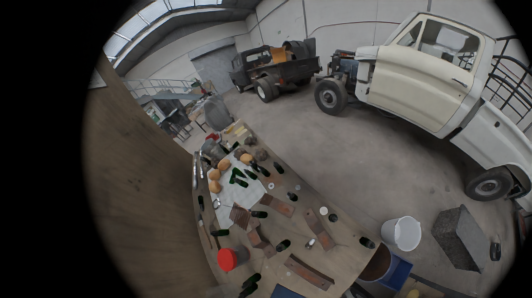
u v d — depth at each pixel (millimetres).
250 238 230
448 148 1195
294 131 1847
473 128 357
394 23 1343
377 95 1097
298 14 2605
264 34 4434
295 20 2911
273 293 135
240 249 207
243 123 780
